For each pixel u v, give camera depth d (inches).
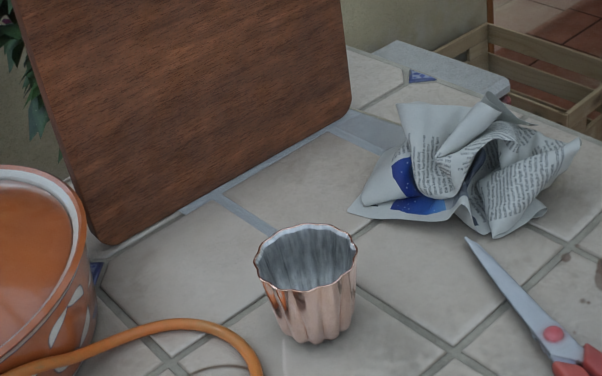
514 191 17.68
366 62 26.46
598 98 67.67
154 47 18.37
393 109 23.61
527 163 17.64
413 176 20.18
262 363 15.97
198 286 18.24
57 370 15.39
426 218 18.61
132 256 19.53
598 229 17.73
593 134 69.63
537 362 14.82
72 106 17.56
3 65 50.09
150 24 18.04
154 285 18.49
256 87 20.94
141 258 19.42
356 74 25.83
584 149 20.46
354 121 23.34
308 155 22.15
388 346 15.84
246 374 15.78
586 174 19.53
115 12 17.30
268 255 16.18
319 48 21.84
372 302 17.10
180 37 18.74
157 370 16.32
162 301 17.98
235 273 18.43
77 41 16.97
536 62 94.29
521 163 17.74
